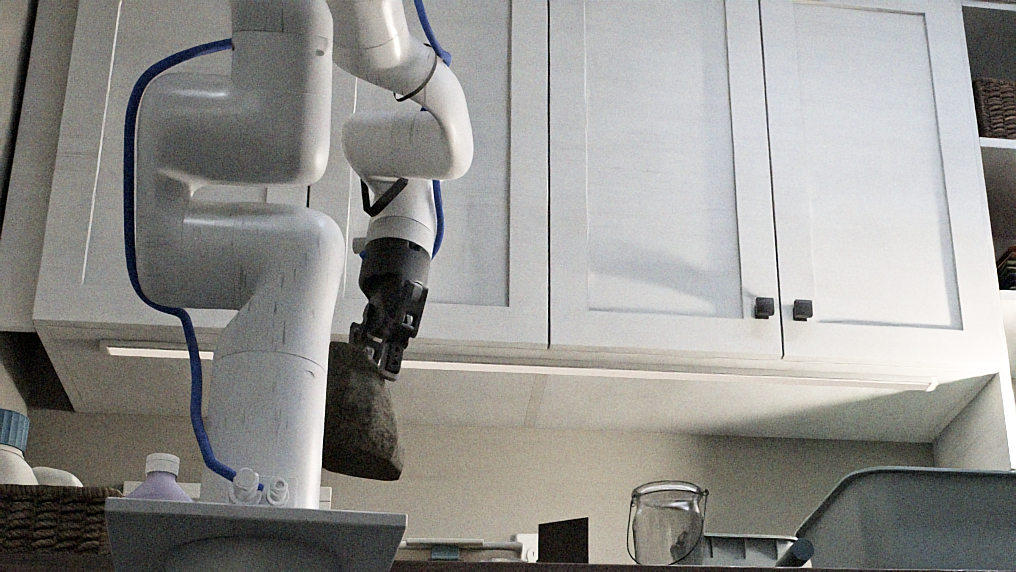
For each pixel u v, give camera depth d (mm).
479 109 2284
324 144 1287
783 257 2282
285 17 1243
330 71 1288
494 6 2363
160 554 1173
